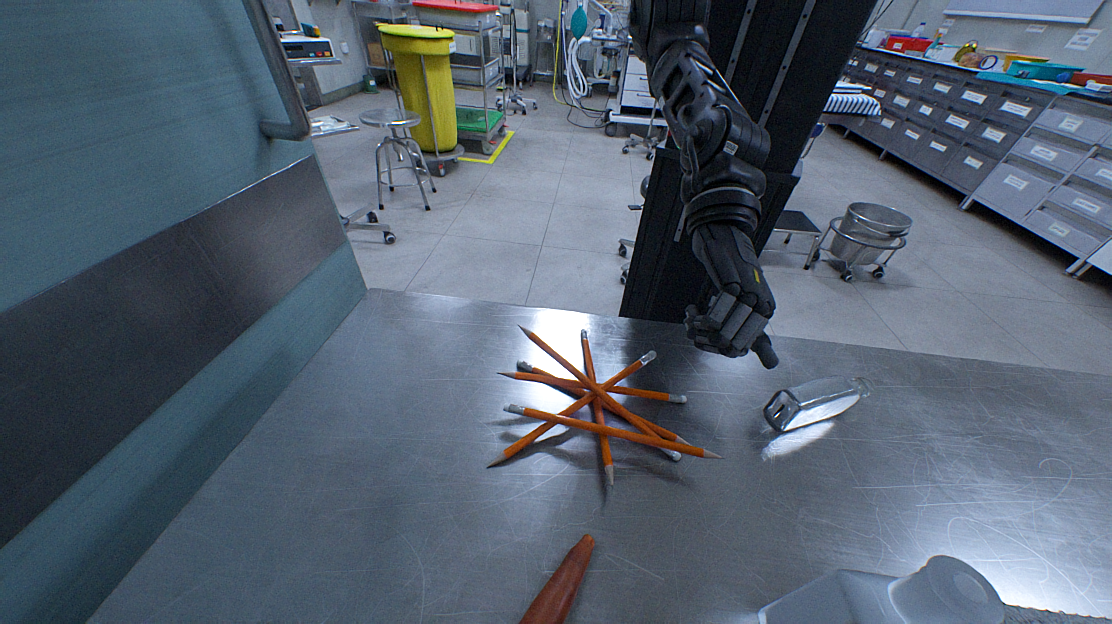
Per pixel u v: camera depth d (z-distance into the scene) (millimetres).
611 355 405
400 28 2311
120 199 349
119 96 340
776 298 1958
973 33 3895
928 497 311
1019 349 1781
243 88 452
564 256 2127
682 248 822
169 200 388
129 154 352
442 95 2556
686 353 415
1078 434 371
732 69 605
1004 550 285
